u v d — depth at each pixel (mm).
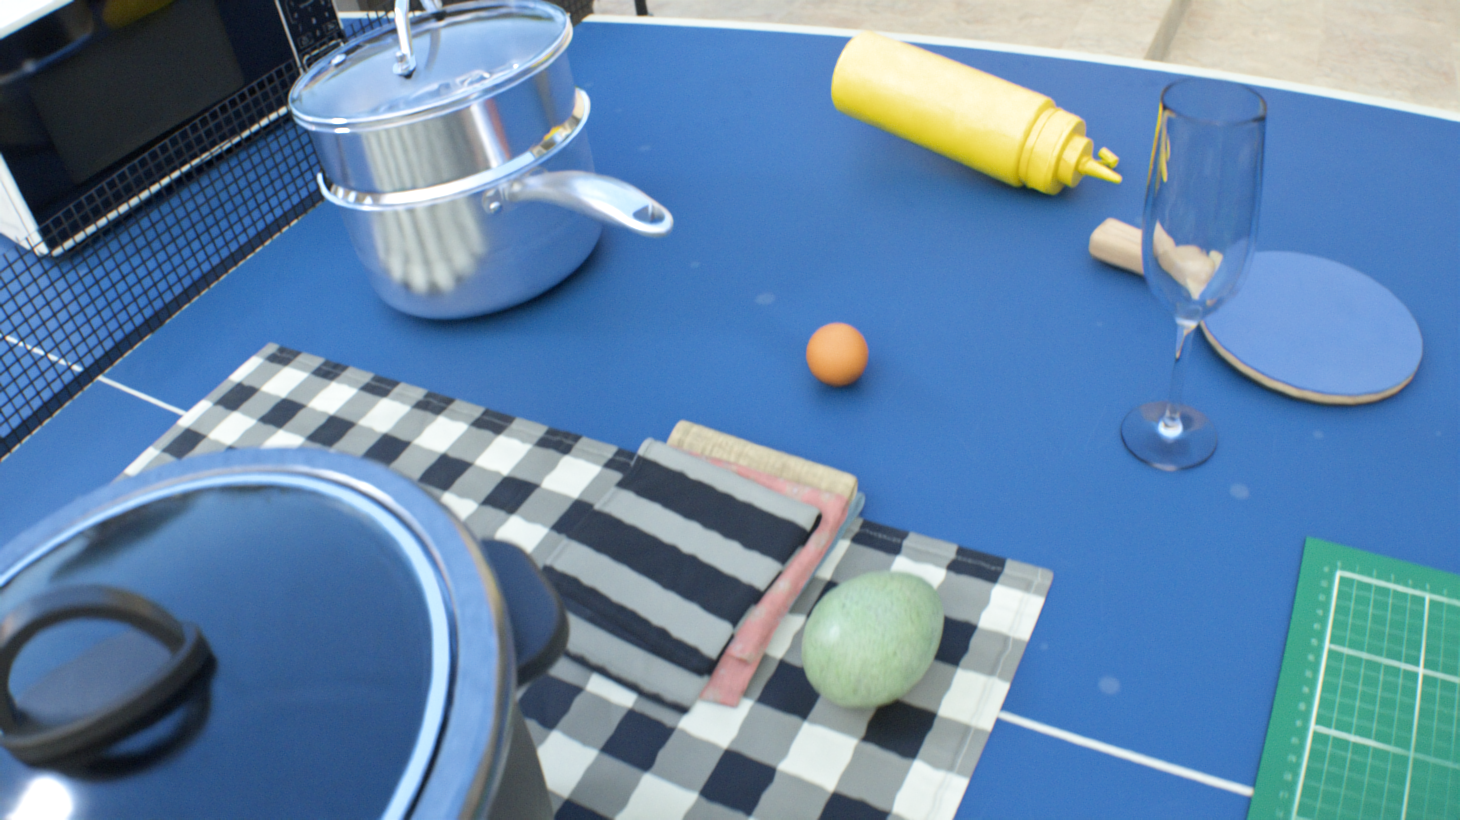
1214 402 625
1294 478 568
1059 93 966
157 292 927
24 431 805
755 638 524
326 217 982
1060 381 659
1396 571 505
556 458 667
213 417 757
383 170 698
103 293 833
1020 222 804
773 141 960
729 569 557
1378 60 2630
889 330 722
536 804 348
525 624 353
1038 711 485
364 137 683
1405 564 507
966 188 852
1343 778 427
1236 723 461
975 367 681
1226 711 467
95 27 951
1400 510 537
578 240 797
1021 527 573
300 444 717
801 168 913
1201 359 656
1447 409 589
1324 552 523
